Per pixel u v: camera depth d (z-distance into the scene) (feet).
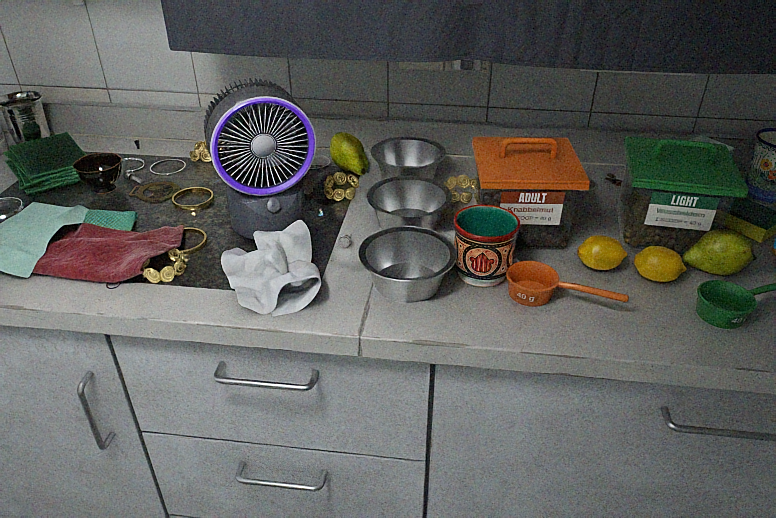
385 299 2.987
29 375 3.296
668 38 2.974
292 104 3.070
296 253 3.135
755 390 2.654
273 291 2.881
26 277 3.082
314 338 2.805
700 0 2.866
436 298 2.994
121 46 4.218
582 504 3.319
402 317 2.878
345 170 4.096
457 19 3.055
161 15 4.066
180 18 3.215
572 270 3.186
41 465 3.747
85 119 4.487
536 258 3.273
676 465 3.064
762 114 3.940
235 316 2.881
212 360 3.060
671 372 2.657
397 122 4.204
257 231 3.173
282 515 3.723
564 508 3.356
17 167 3.949
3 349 3.207
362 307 2.937
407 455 3.275
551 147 3.245
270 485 3.359
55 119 4.518
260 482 3.366
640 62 3.052
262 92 3.045
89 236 3.368
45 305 2.944
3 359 3.251
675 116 4.015
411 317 2.878
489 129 4.151
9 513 4.101
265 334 2.828
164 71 4.279
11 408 3.473
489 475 3.282
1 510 4.093
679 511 3.252
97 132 4.534
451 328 2.816
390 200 3.635
